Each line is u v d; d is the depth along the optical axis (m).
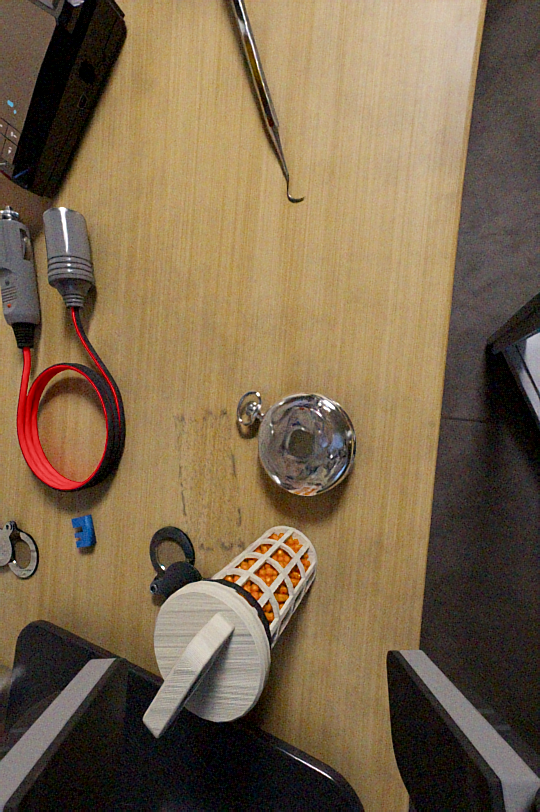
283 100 0.190
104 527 0.236
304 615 0.188
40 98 0.216
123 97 0.227
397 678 0.078
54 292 0.251
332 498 0.182
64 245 0.216
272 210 0.193
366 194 0.175
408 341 0.169
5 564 0.263
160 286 0.219
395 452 0.171
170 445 0.217
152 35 0.219
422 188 0.166
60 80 0.216
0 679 0.260
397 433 0.171
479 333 0.900
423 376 0.167
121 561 0.231
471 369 0.907
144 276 0.223
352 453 0.165
